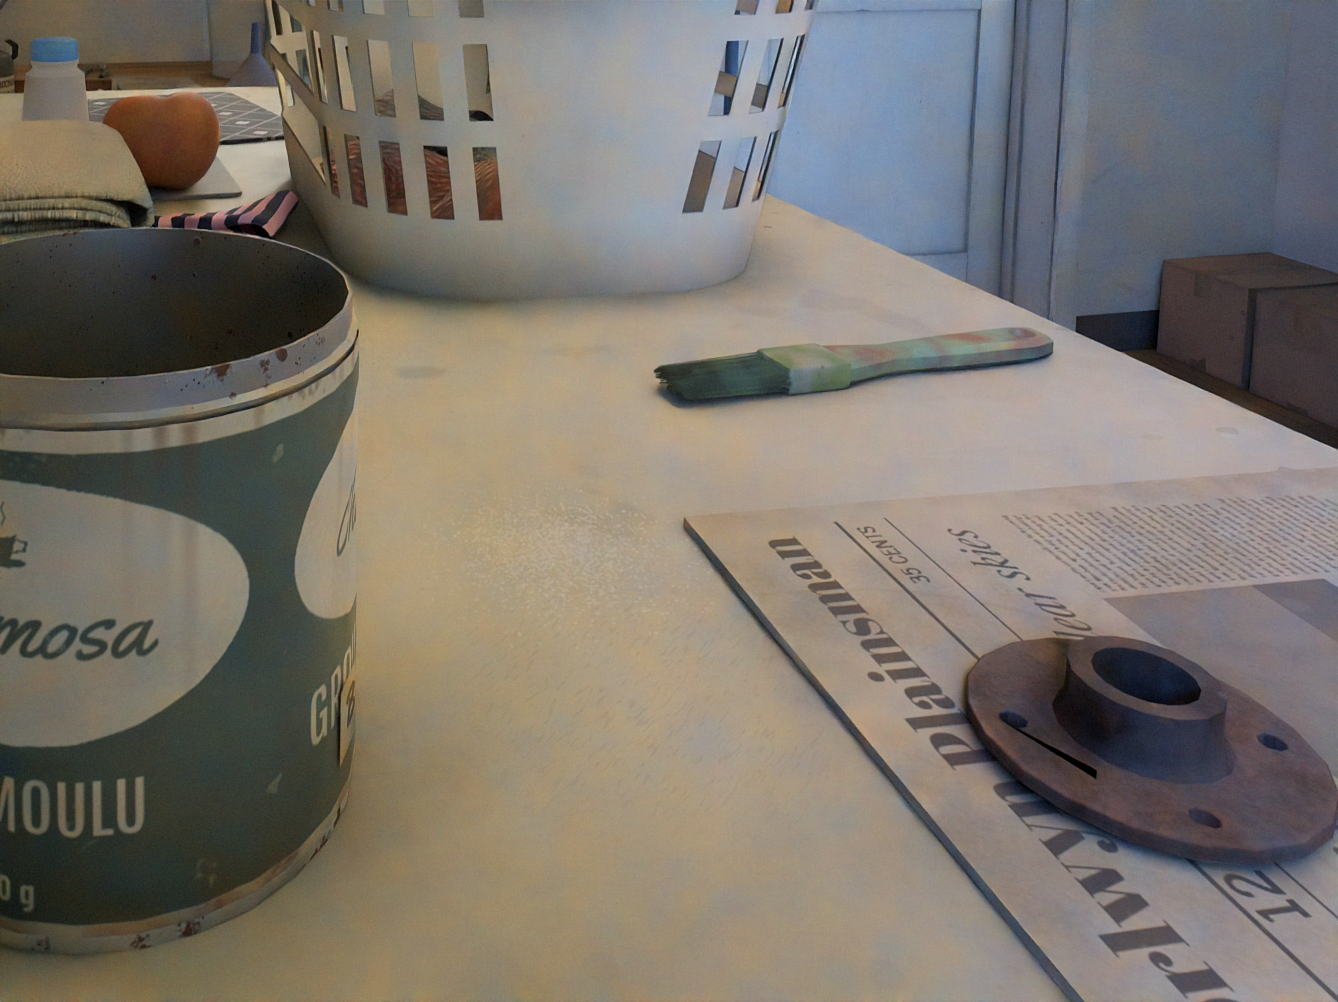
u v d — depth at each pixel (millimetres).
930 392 627
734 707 387
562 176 744
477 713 383
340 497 329
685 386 605
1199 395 627
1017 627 422
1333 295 2972
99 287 407
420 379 637
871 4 3190
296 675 314
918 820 341
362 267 789
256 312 401
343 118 762
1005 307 754
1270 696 388
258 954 296
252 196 998
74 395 285
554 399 614
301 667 316
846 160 3228
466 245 748
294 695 314
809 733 375
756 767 361
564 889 316
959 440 573
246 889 307
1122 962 292
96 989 287
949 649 410
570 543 480
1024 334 680
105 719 291
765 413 600
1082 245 3217
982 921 308
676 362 663
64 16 2601
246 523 299
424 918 307
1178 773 342
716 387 607
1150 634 419
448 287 758
